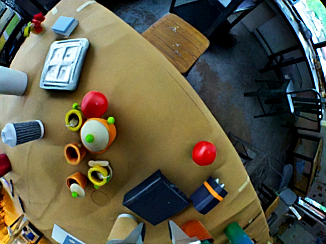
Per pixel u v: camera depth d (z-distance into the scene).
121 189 0.296
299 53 0.629
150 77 0.271
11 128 0.132
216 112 1.236
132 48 0.257
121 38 0.251
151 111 0.280
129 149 0.285
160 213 0.266
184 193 0.315
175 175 0.304
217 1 0.457
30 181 0.264
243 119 1.284
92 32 0.238
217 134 0.303
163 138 0.290
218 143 0.306
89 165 0.265
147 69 0.268
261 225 0.440
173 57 0.512
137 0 0.984
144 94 0.274
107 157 0.283
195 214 0.332
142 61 0.264
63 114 0.259
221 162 0.314
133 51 0.259
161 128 0.287
